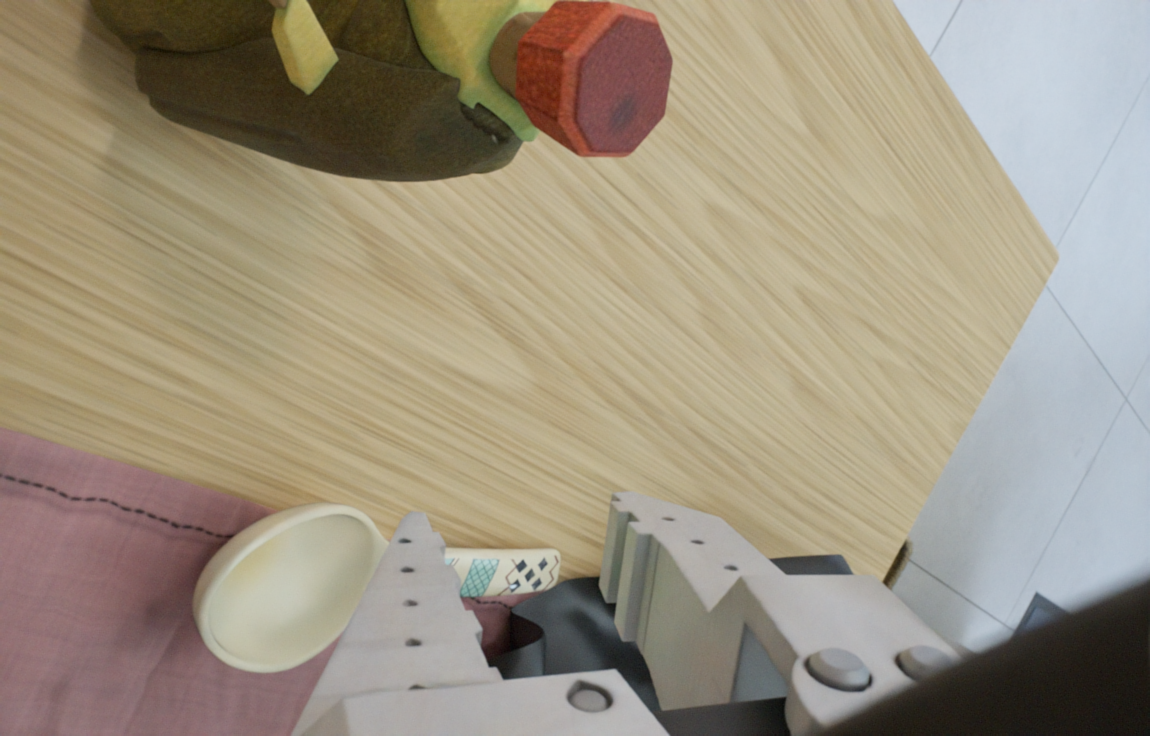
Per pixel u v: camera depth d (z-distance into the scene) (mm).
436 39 133
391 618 117
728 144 304
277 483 247
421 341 259
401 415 262
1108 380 2227
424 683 103
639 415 315
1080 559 2421
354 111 136
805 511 383
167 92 178
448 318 262
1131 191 2039
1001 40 1629
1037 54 1701
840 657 95
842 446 385
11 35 187
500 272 268
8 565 214
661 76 123
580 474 307
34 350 206
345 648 109
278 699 265
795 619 104
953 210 383
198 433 231
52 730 229
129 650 236
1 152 192
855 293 362
